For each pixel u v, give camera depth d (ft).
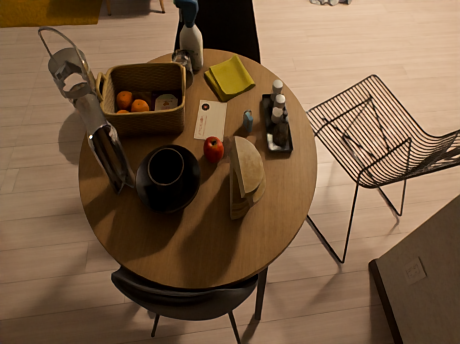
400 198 5.454
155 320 3.900
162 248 2.383
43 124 5.986
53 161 5.562
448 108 6.646
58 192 5.248
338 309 4.463
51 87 6.501
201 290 2.256
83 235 4.878
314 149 2.934
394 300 4.239
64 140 5.810
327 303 4.499
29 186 5.284
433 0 8.853
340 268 4.771
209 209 2.569
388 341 4.274
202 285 2.253
